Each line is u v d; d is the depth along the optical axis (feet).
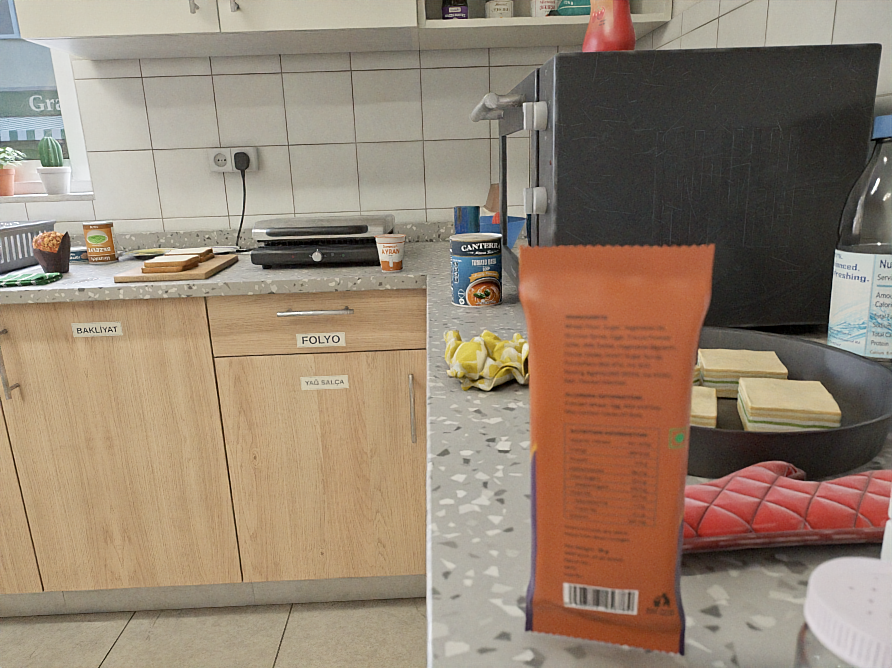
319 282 4.587
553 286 0.884
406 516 5.236
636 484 0.898
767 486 1.341
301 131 6.226
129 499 5.125
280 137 6.235
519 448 1.766
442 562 1.273
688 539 1.222
